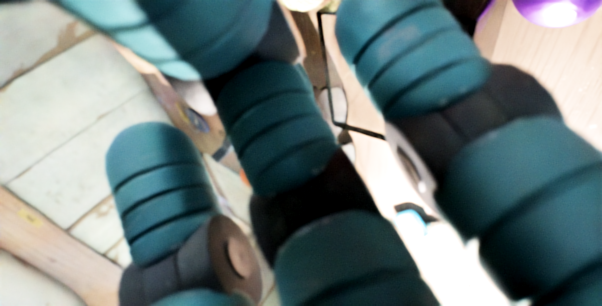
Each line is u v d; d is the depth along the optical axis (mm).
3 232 495
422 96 58
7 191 483
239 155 71
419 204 330
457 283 395
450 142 54
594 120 170
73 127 544
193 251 64
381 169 329
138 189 70
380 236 51
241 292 66
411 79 59
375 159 323
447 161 54
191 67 57
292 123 64
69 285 622
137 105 625
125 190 71
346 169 59
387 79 62
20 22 435
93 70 538
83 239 632
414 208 340
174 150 76
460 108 55
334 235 51
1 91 446
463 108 55
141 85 616
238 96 67
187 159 78
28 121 487
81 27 501
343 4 70
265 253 59
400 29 60
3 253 492
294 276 51
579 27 146
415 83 59
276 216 60
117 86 580
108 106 580
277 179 62
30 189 524
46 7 454
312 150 62
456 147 53
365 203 56
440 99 56
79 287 641
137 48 50
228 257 69
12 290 478
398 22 61
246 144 67
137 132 75
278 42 67
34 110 489
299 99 68
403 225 358
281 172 61
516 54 174
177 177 73
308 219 58
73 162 565
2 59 433
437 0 64
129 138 74
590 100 165
